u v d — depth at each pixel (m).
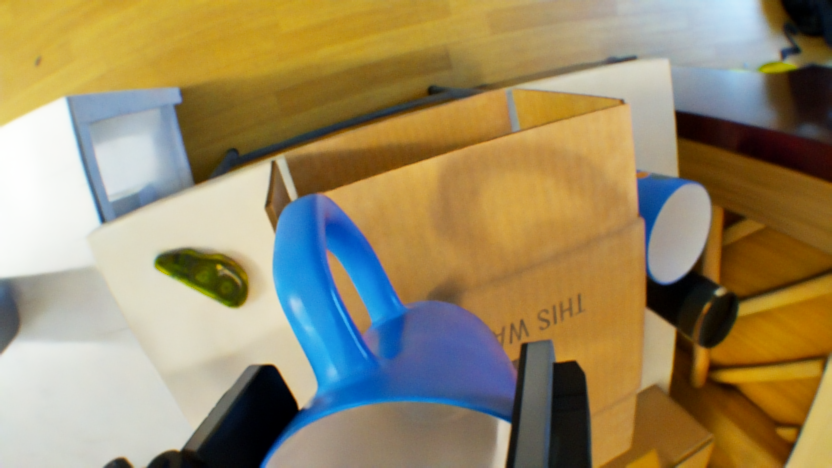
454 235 0.225
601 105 0.257
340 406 0.099
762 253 0.466
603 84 0.397
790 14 1.316
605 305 0.272
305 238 0.120
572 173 0.232
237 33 0.916
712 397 0.573
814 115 0.361
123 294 0.338
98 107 0.458
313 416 0.100
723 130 0.414
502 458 0.168
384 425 0.202
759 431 0.483
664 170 0.452
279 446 0.103
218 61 0.925
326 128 0.892
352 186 0.203
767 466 0.448
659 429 0.498
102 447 0.510
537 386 0.084
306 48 0.973
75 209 0.411
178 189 0.859
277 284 0.115
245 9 0.901
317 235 0.122
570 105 0.290
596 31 1.149
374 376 0.111
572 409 0.081
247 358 0.390
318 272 0.114
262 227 0.356
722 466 0.624
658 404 0.536
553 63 1.149
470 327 0.168
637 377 0.308
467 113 0.366
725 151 0.425
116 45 0.835
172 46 0.880
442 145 0.370
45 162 0.383
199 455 0.095
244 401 0.112
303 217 0.127
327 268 0.117
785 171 0.349
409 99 1.081
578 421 0.078
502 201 0.226
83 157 0.404
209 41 0.903
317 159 0.345
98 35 0.811
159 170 0.834
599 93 0.399
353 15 0.975
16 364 0.435
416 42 1.037
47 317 0.435
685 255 0.371
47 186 0.392
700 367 0.584
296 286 0.113
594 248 0.253
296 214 0.129
